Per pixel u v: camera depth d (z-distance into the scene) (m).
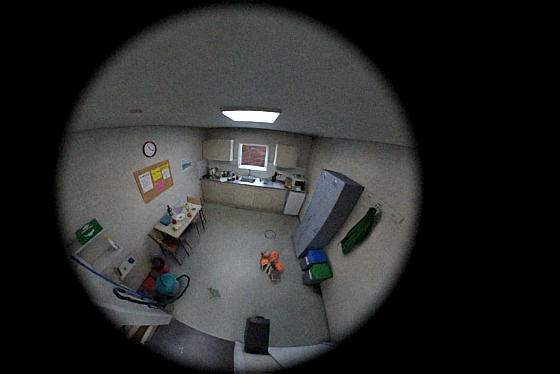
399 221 0.334
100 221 0.610
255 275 1.501
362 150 0.848
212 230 2.438
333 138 1.490
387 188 0.507
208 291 1.203
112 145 0.692
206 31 0.099
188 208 1.904
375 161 0.658
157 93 0.366
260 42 0.135
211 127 2.762
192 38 0.112
